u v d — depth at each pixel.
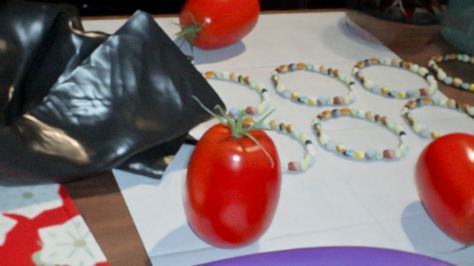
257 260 0.321
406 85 0.642
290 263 0.316
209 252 0.426
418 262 0.294
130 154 0.462
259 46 0.673
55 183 0.448
